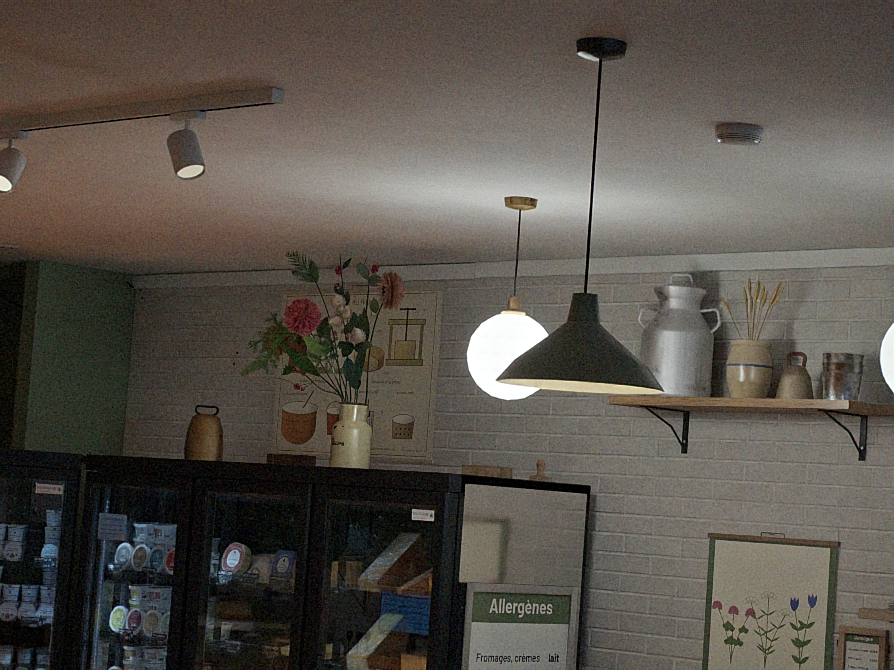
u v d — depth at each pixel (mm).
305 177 6502
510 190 6476
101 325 9632
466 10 4209
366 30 4446
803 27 4159
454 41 4491
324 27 4445
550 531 7629
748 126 5172
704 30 4239
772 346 7429
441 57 4658
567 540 7691
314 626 7639
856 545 7130
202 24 4498
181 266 9272
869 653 7048
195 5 4329
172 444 9488
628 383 4221
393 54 4661
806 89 4729
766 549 7354
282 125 5633
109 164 6517
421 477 7368
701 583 7529
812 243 7180
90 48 4824
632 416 7804
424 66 4764
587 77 4761
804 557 7250
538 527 7586
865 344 7183
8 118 5815
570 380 4200
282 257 8665
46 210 7707
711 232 7083
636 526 7742
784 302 7414
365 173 6343
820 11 4024
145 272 9630
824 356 7061
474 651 7323
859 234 6895
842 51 4340
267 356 8060
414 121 5443
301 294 9021
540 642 7553
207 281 9400
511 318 6536
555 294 8104
